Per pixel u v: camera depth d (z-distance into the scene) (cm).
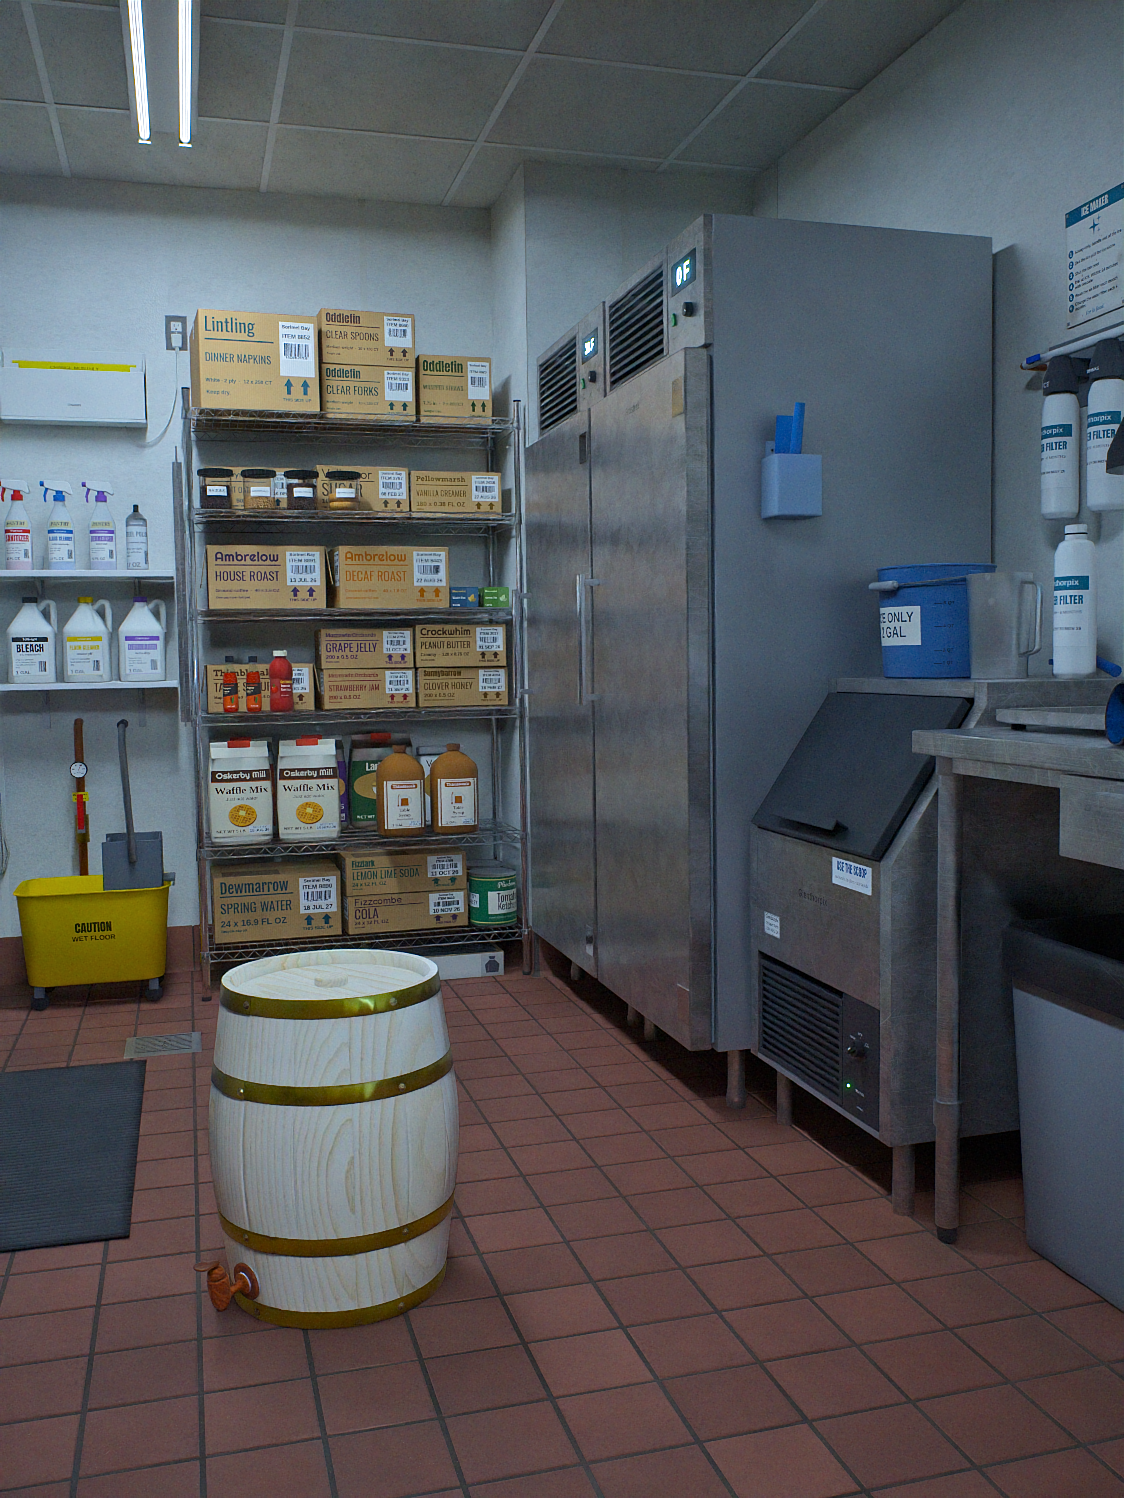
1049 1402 180.6
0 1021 384.3
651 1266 223.6
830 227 288.6
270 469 416.9
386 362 419.3
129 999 407.7
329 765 416.6
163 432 432.9
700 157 412.3
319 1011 200.0
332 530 450.0
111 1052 352.0
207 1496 163.0
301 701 422.2
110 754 435.1
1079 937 231.7
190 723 441.4
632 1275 220.8
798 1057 271.5
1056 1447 170.3
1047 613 293.3
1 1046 358.8
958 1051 227.5
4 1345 200.0
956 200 321.3
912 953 234.4
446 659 434.3
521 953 447.7
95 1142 283.5
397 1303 207.5
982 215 311.2
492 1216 244.8
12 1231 239.1
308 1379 189.6
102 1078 327.6
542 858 410.6
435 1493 163.1
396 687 431.7
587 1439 174.0
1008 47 298.9
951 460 300.5
